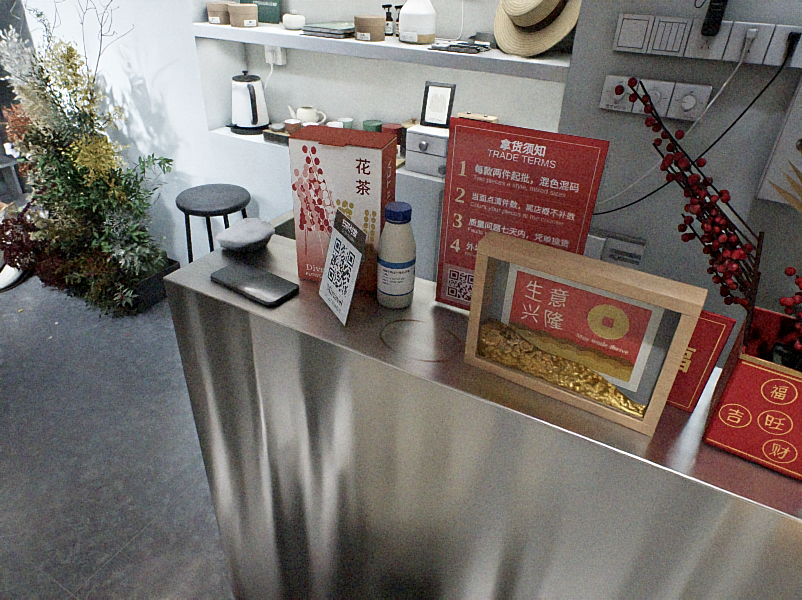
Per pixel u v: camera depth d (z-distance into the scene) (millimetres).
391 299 882
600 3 1466
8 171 3217
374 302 910
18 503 1711
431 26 1833
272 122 2545
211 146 2423
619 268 633
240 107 2316
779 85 1359
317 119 2310
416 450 832
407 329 847
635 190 1635
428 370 765
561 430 678
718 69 1404
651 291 592
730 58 1353
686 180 559
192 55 2242
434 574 958
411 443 830
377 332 838
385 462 883
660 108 1476
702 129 1481
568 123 1643
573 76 1578
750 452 635
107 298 2578
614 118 1575
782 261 1529
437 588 973
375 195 844
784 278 1545
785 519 584
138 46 2368
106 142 2449
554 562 793
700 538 649
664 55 1448
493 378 755
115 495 1746
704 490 617
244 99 2299
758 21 1324
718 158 1493
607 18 1473
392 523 951
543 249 668
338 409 881
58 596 1472
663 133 566
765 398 600
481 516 826
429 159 1970
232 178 2449
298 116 2289
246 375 967
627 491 671
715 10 1304
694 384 677
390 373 783
